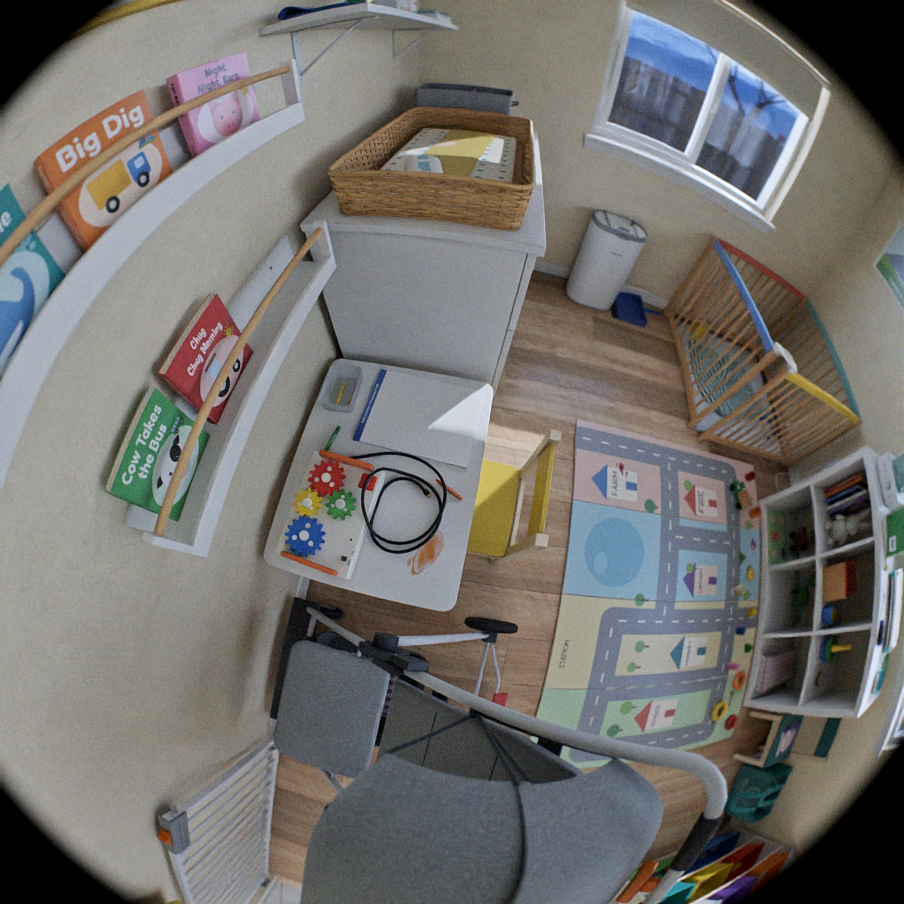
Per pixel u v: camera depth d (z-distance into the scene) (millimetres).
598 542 1208
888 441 552
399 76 722
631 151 953
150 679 364
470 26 590
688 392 1458
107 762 183
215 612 594
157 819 207
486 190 489
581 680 997
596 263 1440
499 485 1037
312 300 600
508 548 937
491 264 628
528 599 1137
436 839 140
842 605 653
